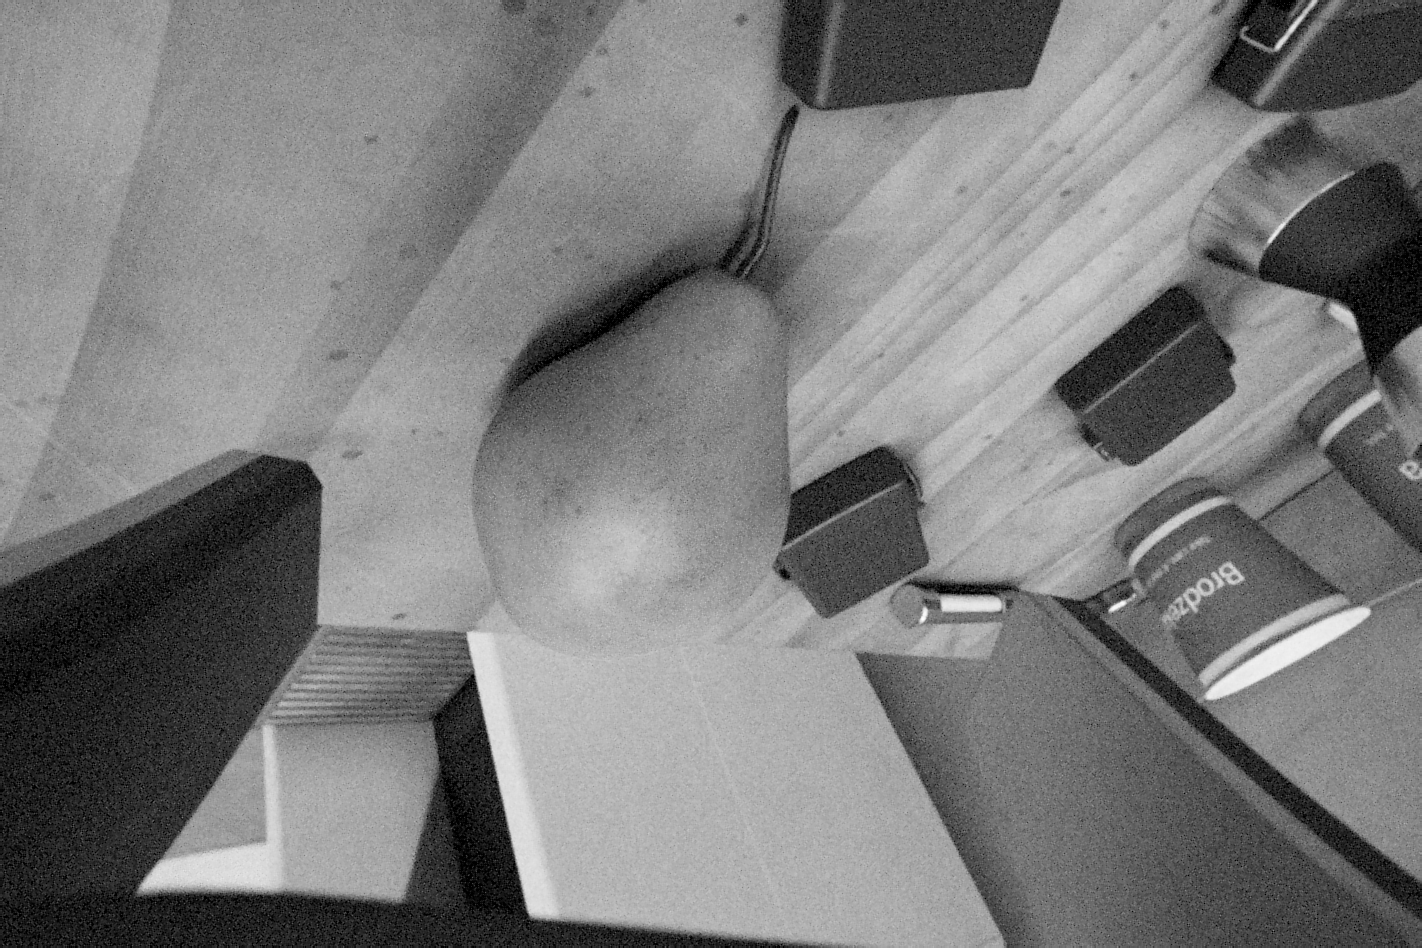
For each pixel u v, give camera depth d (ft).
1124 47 0.550
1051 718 0.267
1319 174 0.667
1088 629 0.274
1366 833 1.460
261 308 0.452
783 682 1.751
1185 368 0.845
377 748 2.014
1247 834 0.184
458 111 0.413
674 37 0.427
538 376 0.507
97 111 0.359
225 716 0.220
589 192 0.477
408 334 0.504
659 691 1.477
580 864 1.134
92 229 0.391
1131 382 0.823
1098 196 0.660
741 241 0.550
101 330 0.428
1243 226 0.704
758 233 0.512
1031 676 0.284
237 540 0.210
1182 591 1.195
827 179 0.538
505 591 0.507
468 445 0.597
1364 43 0.569
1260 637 1.100
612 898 1.131
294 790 1.816
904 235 0.607
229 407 0.493
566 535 0.455
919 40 0.425
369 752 1.993
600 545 0.455
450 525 0.658
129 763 0.178
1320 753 1.510
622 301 0.549
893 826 1.668
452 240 0.467
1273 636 1.091
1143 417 0.899
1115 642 0.267
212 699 0.210
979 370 0.790
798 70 0.435
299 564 0.254
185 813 0.209
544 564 0.466
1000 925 1.841
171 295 0.427
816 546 0.827
